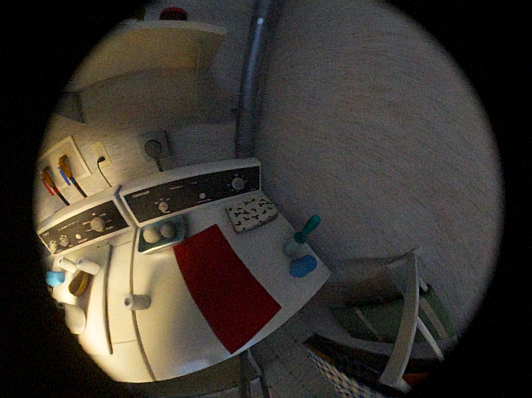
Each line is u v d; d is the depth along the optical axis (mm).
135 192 248
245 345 148
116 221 215
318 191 356
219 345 135
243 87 302
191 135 384
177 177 339
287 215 547
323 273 337
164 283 205
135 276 175
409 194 135
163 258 256
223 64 232
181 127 334
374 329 133
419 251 116
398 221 164
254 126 527
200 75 227
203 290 232
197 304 198
